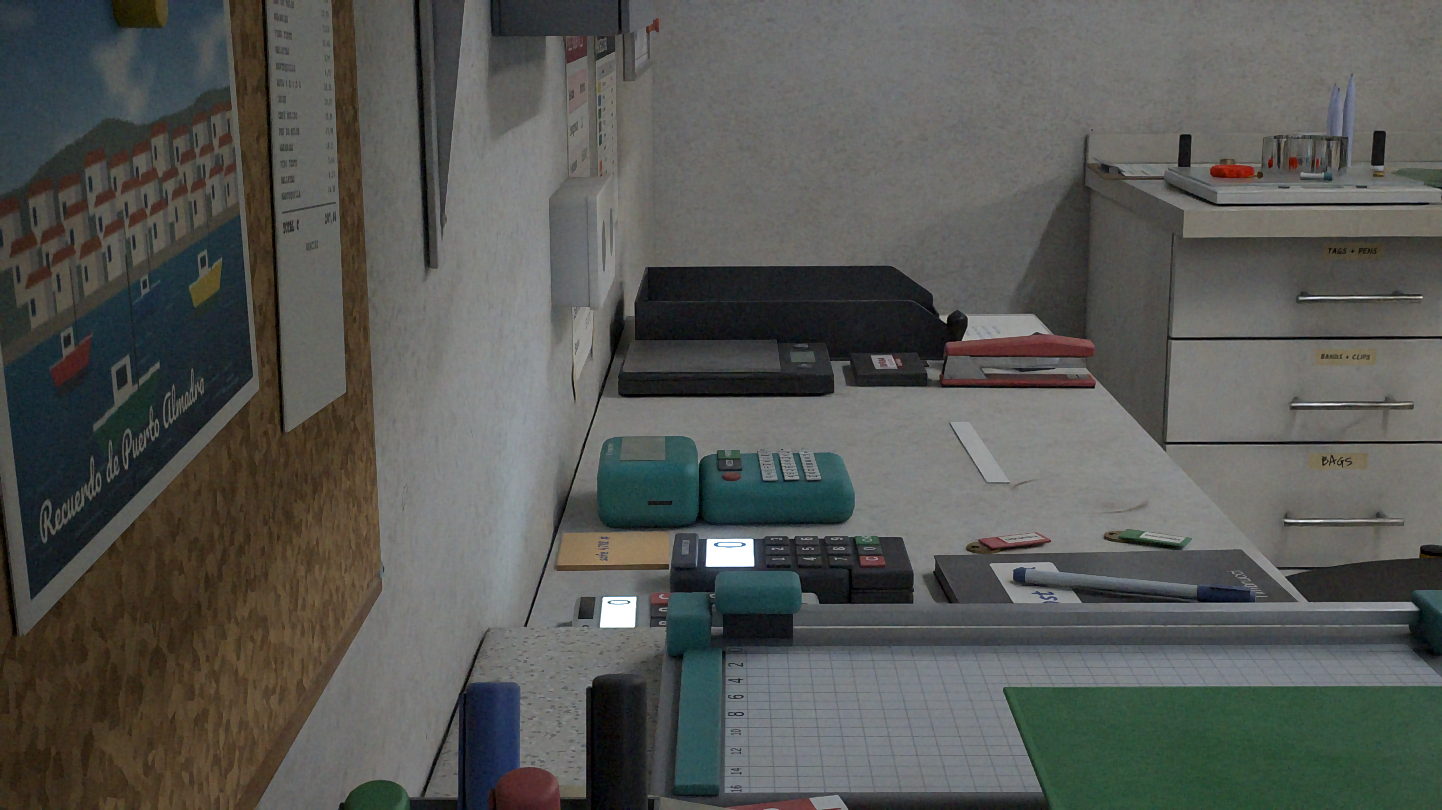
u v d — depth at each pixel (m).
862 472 1.474
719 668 0.836
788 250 3.091
